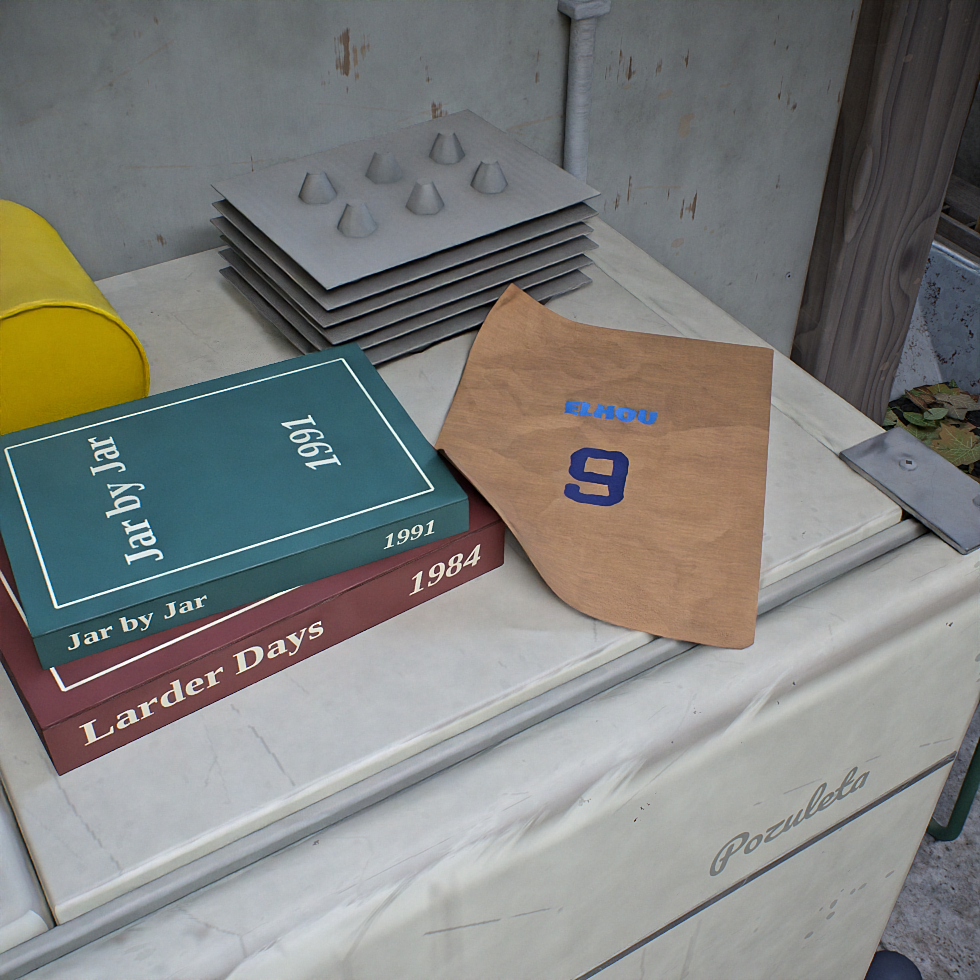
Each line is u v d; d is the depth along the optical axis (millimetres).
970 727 2123
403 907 514
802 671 600
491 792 541
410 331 752
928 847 1947
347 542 581
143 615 551
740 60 1106
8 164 818
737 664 597
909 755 716
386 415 648
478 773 550
